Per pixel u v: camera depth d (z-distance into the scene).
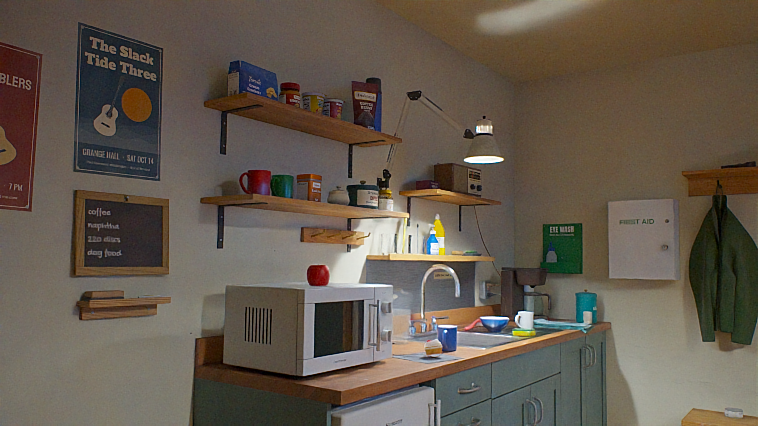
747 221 3.397
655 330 3.635
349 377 1.882
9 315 1.595
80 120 1.761
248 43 2.289
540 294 3.710
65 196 1.721
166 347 1.969
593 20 3.149
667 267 3.480
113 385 1.820
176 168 2.019
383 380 1.844
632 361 3.699
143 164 1.919
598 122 3.907
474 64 3.779
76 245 1.719
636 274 3.574
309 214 2.532
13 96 1.615
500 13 3.077
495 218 3.956
